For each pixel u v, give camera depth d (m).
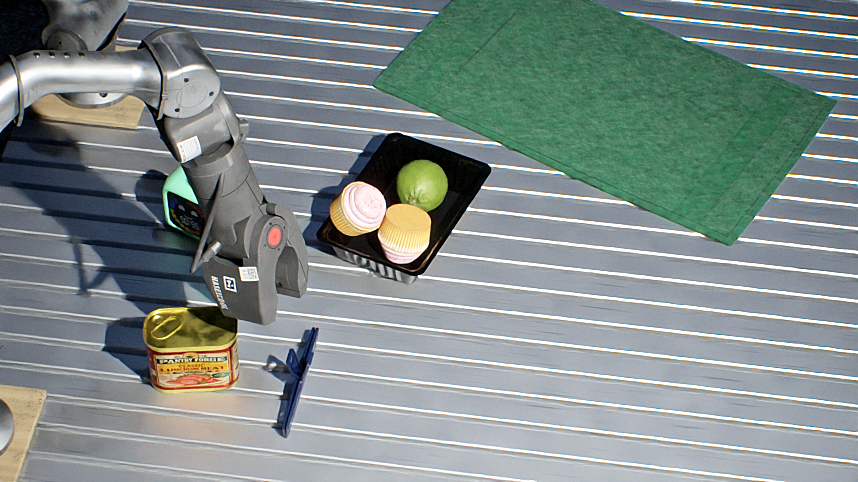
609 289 2.275
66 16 2.358
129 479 2.077
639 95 2.493
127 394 2.154
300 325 2.227
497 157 2.417
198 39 2.552
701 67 2.532
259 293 2.007
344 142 2.429
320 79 2.505
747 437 2.134
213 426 2.127
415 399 2.158
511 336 2.223
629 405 2.160
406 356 2.207
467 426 2.135
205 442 2.113
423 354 2.202
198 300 2.248
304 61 2.534
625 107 2.478
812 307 2.263
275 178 2.384
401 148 2.379
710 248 2.322
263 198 2.024
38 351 2.192
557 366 2.195
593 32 2.573
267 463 2.095
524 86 2.500
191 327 2.117
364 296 2.260
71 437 2.112
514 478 2.089
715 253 2.317
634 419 2.147
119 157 2.402
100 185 2.369
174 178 2.268
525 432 2.131
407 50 2.541
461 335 2.228
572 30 2.575
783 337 2.232
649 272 2.294
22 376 2.167
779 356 2.212
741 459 2.114
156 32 1.873
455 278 2.281
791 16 2.611
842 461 2.117
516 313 2.248
